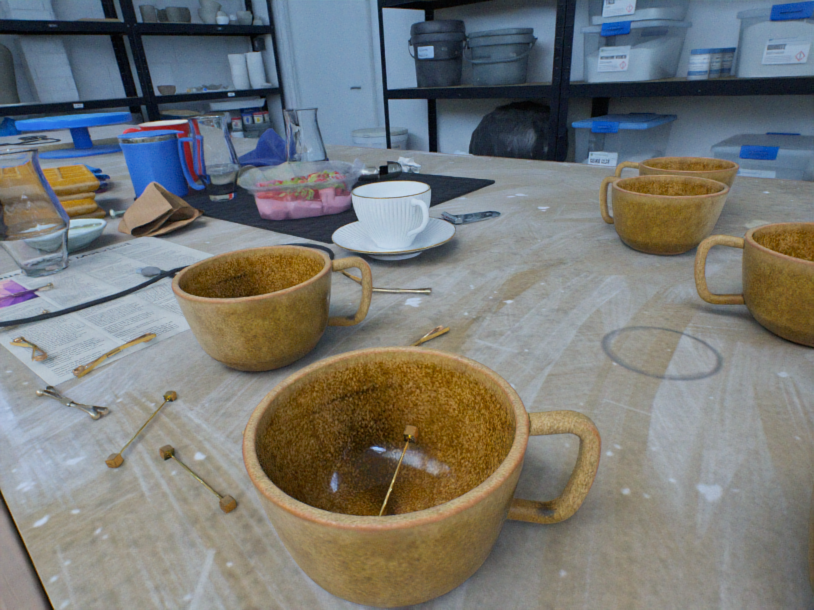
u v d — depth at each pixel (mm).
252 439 171
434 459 226
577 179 813
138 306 435
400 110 3348
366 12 3212
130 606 184
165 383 321
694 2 2078
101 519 222
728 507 210
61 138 1848
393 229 492
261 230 636
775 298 310
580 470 181
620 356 321
